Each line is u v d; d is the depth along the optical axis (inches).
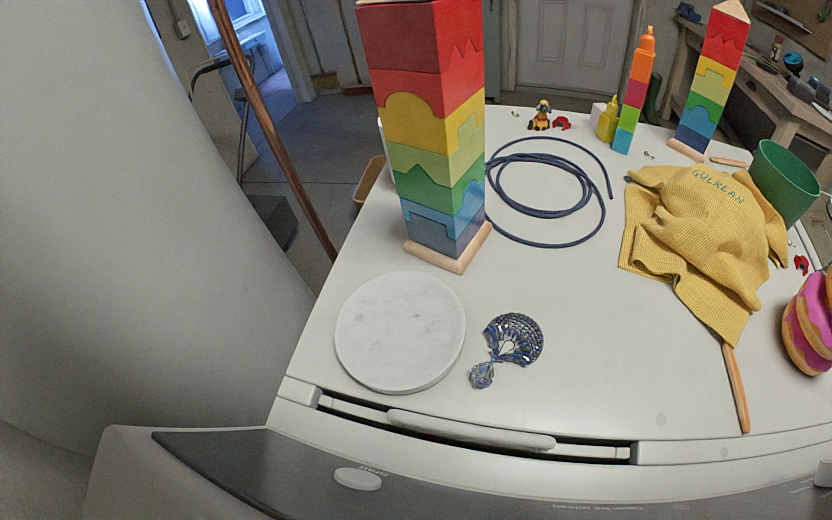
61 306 5.21
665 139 17.71
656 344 10.15
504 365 10.65
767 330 9.24
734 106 64.76
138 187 7.47
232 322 12.33
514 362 10.66
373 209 16.05
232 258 12.57
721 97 12.38
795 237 11.63
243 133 41.20
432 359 10.45
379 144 85.50
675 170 13.30
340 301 12.98
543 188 15.66
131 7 5.83
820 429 5.77
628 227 13.40
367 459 9.19
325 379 11.01
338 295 13.17
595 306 11.49
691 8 50.56
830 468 3.07
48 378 4.92
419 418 8.48
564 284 12.25
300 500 4.78
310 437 9.73
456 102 7.99
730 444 7.22
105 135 5.90
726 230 9.85
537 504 6.76
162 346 8.89
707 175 10.94
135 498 3.28
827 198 12.87
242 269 13.26
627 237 13.06
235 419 13.05
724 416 7.90
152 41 7.65
